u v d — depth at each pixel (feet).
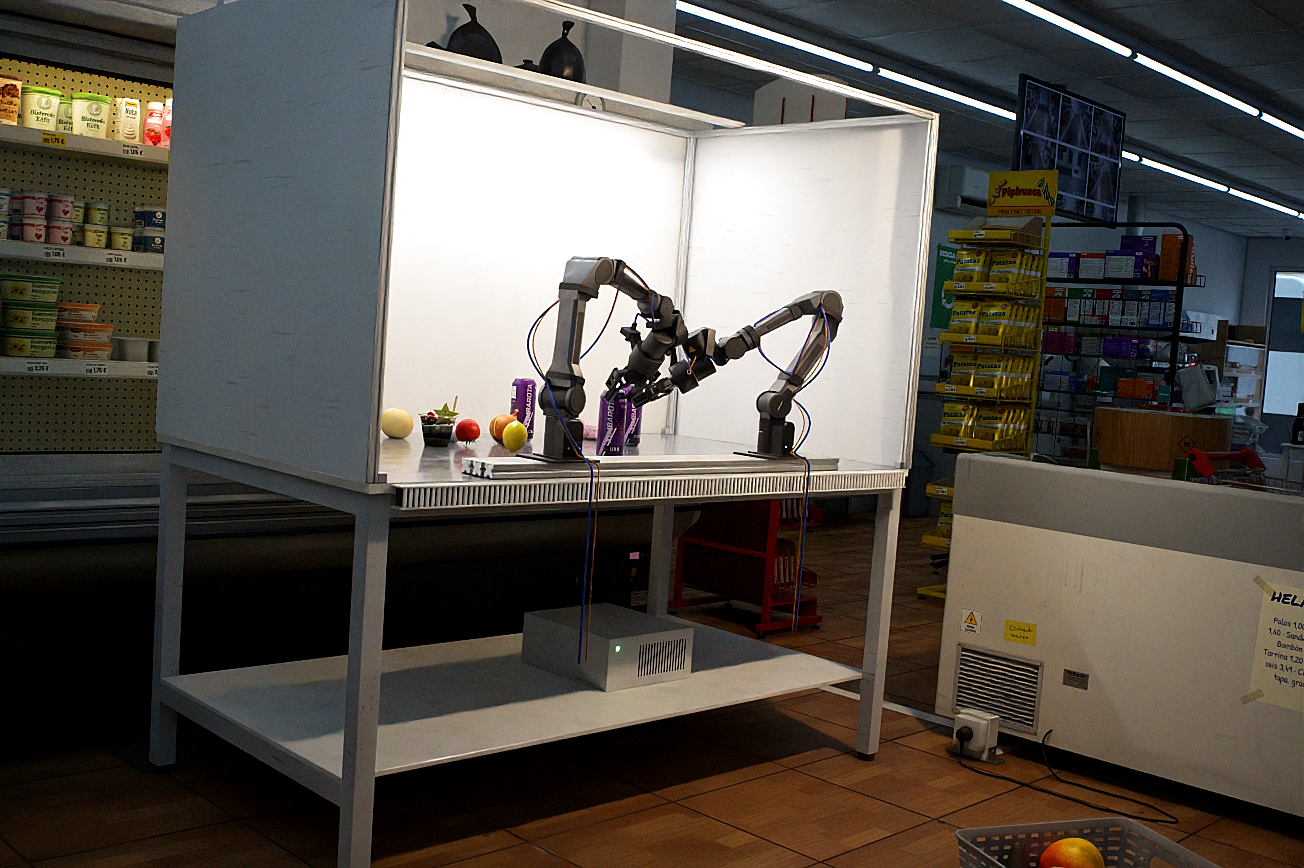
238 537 10.950
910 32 20.129
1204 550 11.098
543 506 9.018
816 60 22.668
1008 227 19.639
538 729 9.625
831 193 12.524
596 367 13.226
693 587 17.703
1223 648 10.978
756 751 12.029
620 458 9.740
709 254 13.647
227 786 10.122
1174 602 11.277
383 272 7.933
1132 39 19.145
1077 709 11.898
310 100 8.495
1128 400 35.613
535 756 11.429
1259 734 10.762
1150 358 22.900
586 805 10.331
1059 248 35.698
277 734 9.043
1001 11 18.501
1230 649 10.937
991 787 11.459
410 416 11.129
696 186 13.777
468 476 8.761
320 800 9.991
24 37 10.006
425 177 11.633
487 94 12.000
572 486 9.018
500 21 15.673
